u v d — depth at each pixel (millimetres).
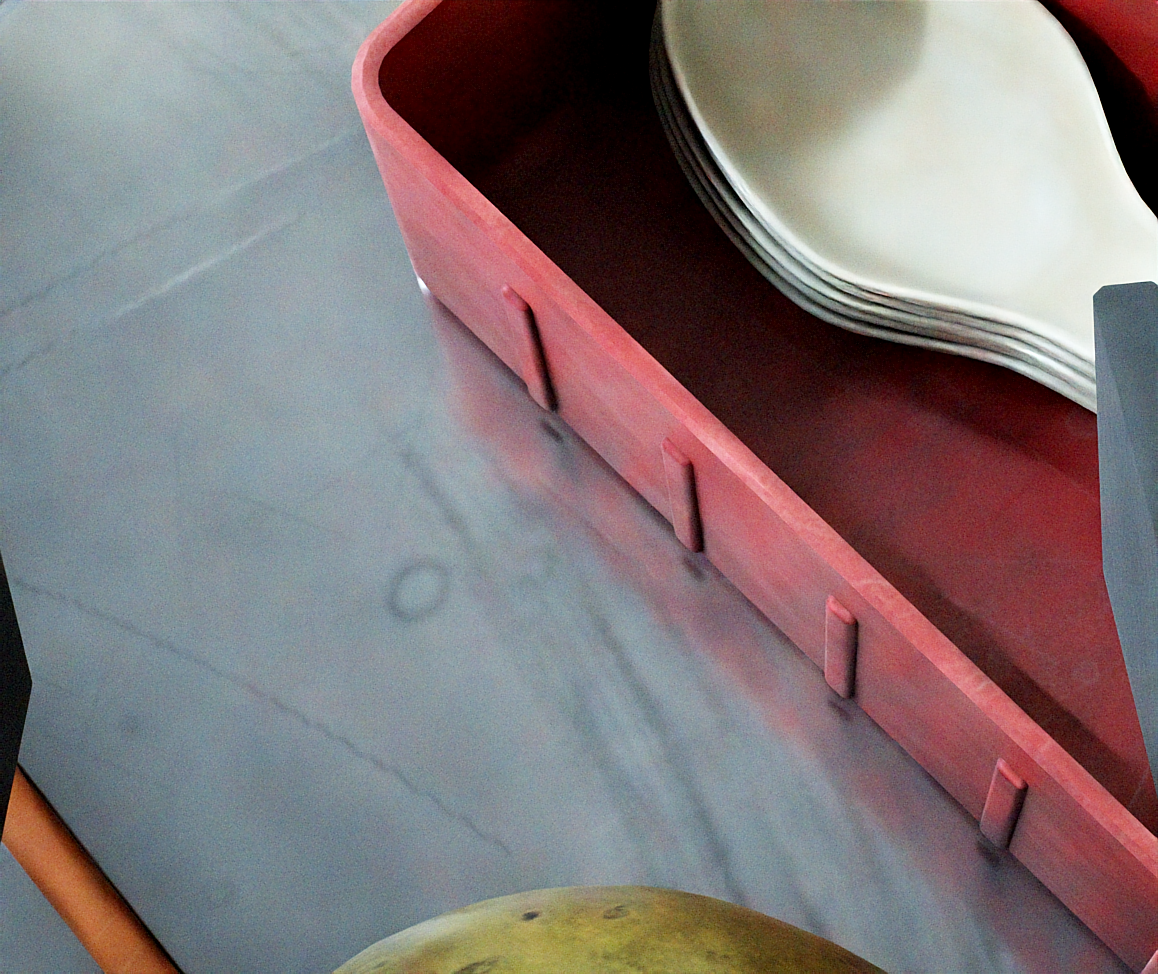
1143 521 90
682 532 419
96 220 445
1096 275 408
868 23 429
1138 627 94
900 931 417
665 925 358
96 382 439
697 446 377
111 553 432
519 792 423
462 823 421
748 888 419
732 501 385
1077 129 415
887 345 436
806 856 420
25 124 450
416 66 397
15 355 440
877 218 421
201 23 454
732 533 400
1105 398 96
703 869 420
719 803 422
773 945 359
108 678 427
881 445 432
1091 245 413
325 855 420
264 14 455
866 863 420
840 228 418
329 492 434
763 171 416
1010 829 401
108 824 421
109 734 425
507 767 424
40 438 436
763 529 383
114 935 410
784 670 428
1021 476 431
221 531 433
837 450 432
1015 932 417
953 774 407
